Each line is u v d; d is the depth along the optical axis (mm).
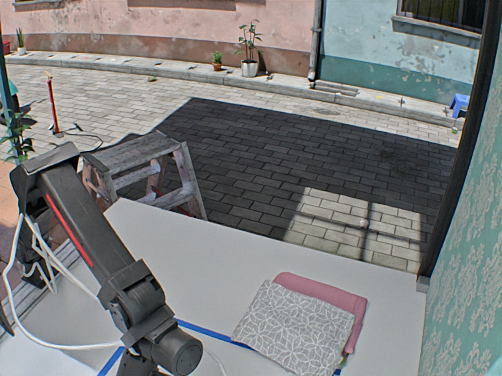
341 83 4687
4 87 2696
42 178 549
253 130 3788
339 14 4289
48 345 568
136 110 4165
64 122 3930
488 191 575
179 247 1040
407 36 4114
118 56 5593
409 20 3982
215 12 4820
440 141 3741
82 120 3964
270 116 4070
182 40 5177
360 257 2375
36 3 5733
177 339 542
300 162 3307
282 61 4829
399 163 3341
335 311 832
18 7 5909
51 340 773
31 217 663
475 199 652
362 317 848
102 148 3458
